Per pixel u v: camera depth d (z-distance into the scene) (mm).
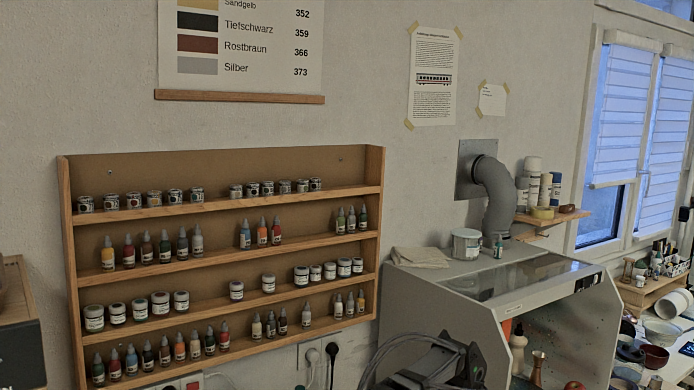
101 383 1066
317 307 1451
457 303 1288
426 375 925
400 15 1434
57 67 958
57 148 985
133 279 1120
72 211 1016
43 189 984
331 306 1482
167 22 1059
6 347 685
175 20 1068
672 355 2101
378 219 1427
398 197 1567
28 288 819
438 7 1514
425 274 1420
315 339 1470
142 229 1111
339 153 1392
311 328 1391
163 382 1178
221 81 1156
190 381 1214
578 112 2103
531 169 1834
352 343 1572
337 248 1453
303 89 1288
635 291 2446
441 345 950
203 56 1120
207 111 1155
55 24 941
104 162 1037
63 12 945
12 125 931
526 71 1830
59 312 1045
